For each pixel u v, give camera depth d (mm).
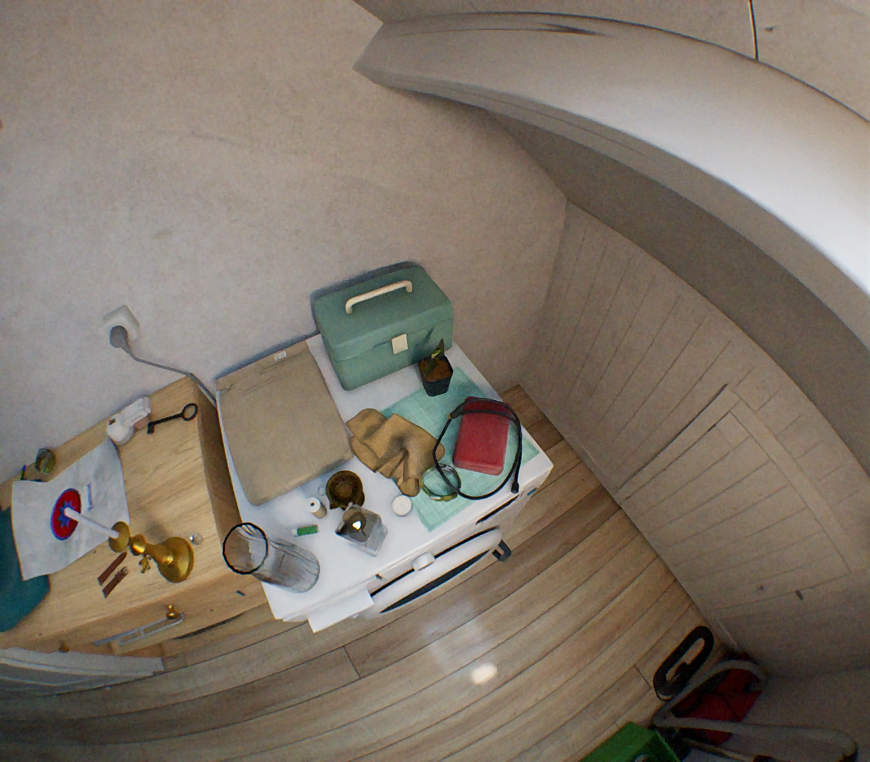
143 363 639
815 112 97
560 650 1061
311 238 702
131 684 760
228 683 894
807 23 56
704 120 149
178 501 545
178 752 625
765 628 770
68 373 512
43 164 259
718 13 102
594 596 1187
